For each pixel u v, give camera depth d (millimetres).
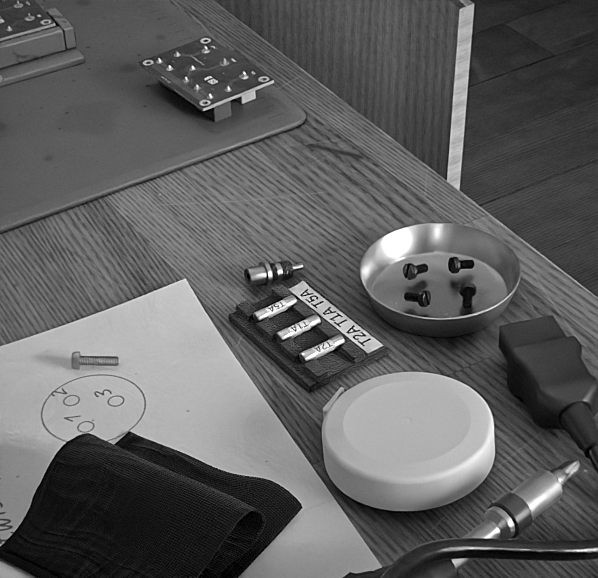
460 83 802
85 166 763
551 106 2225
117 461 568
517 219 2008
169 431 613
